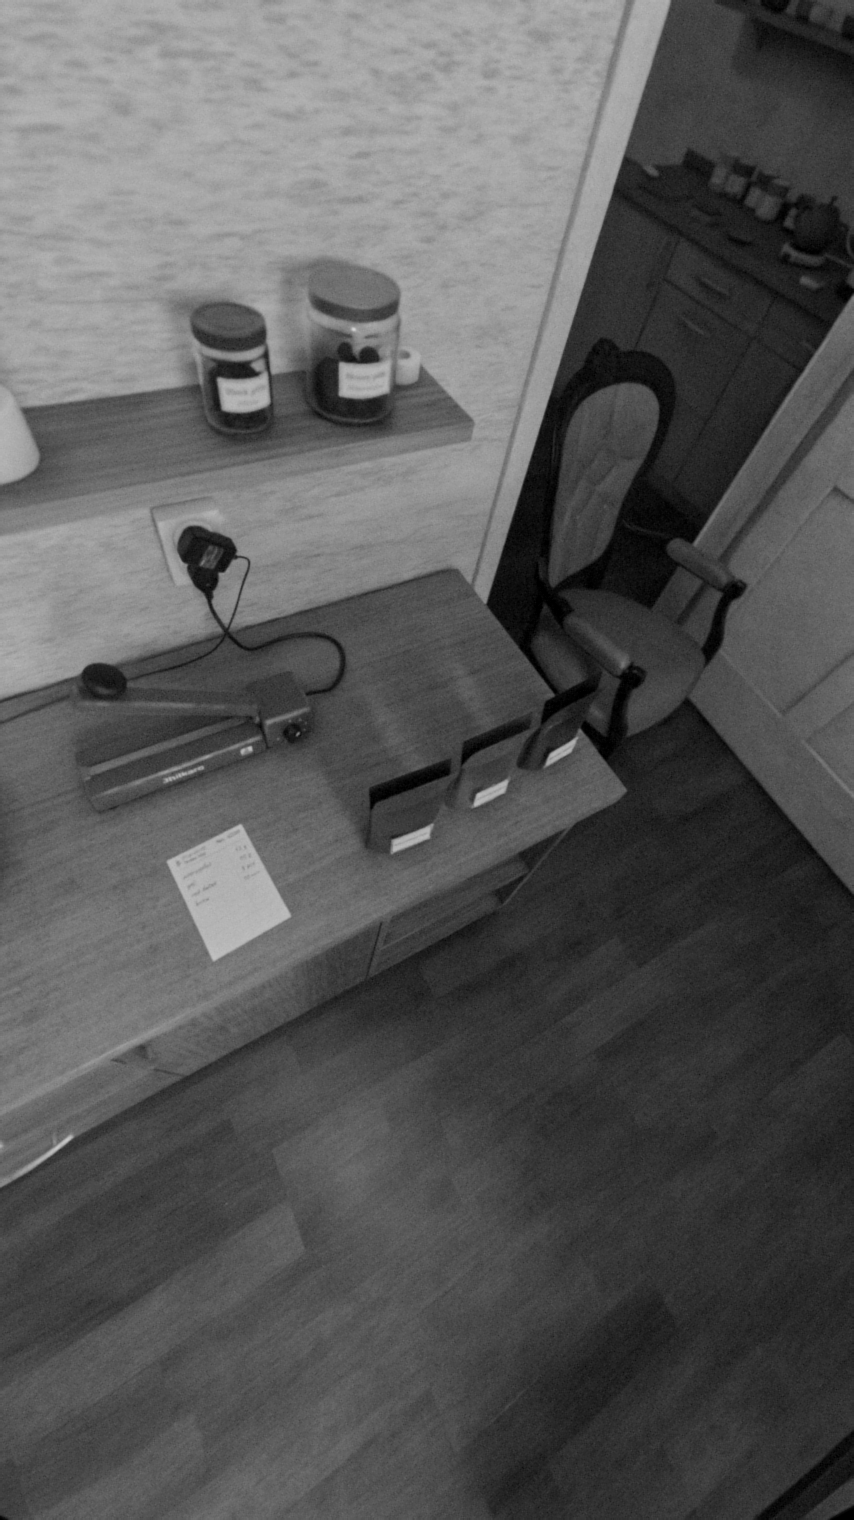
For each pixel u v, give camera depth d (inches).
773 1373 46.54
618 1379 45.22
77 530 29.04
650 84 101.81
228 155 21.07
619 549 99.28
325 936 29.56
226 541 30.94
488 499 41.74
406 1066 54.53
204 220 22.12
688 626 78.90
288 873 31.02
